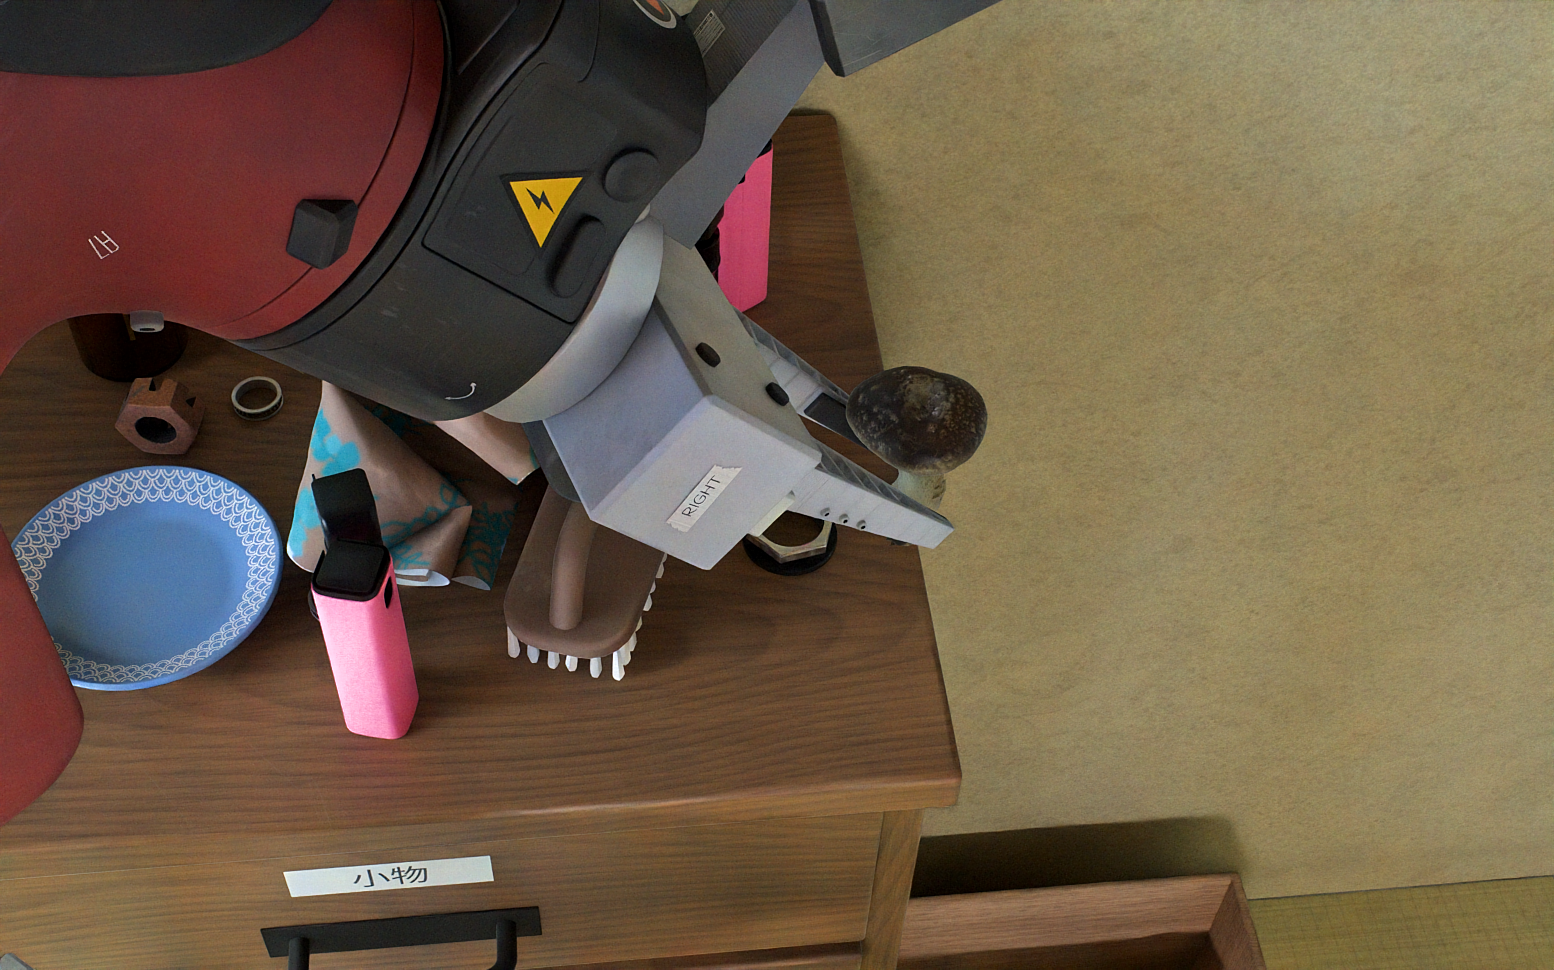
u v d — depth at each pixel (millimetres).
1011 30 1043
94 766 795
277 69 338
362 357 388
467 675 829
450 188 370
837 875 867
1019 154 1112
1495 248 1215
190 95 330
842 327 964
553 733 812
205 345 943
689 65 397
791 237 1003
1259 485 1378
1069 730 1610
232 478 892
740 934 902
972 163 1114
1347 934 1869
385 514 838
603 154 386
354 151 353
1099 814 1726
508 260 384
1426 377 1305
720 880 860
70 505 857
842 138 1089
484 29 368
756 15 408
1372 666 1582
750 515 436
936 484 540
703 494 424
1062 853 1776
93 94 319
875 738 816
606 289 414
